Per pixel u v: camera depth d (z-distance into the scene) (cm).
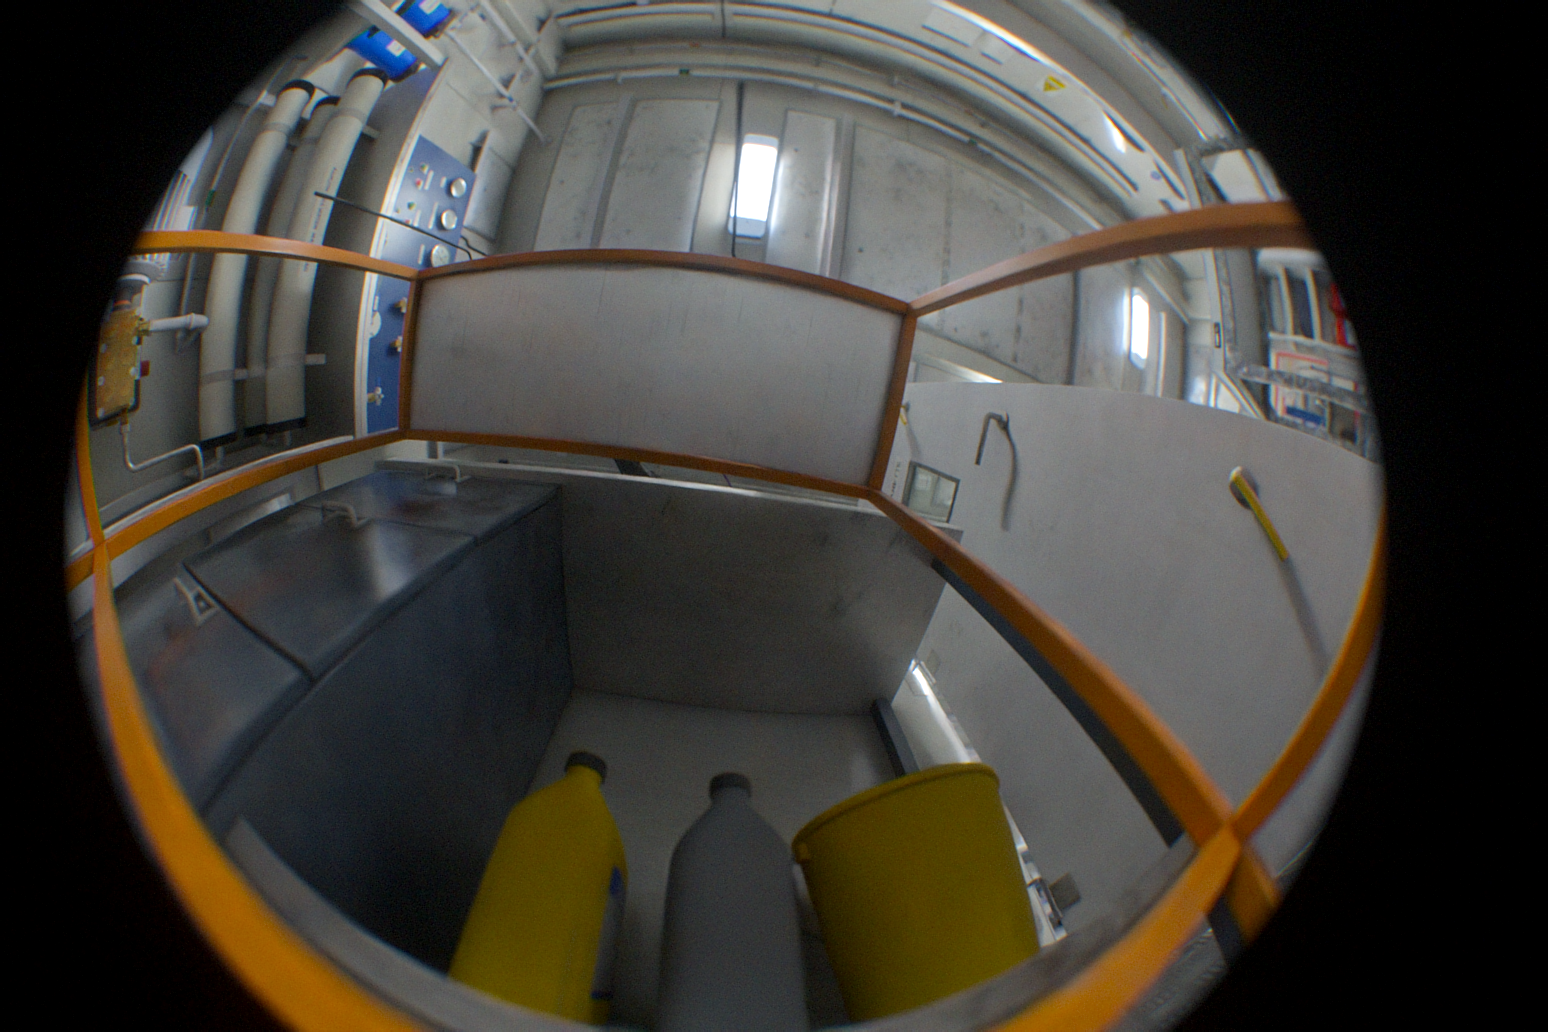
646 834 52.8
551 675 68.3
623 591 74.0
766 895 23.0
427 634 30.6
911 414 124.5
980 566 33.9
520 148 113.7
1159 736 10.0
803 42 80.6
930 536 44.2
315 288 40.6
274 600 18.0
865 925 21.3
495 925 15.1
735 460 66.3
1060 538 55.7
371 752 20.0
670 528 69.0
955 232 137.7
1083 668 18.2
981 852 22.3
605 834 27.3
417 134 30.3
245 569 18.9
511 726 50.1
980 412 83.5
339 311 45.1
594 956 16.3
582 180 130.3
